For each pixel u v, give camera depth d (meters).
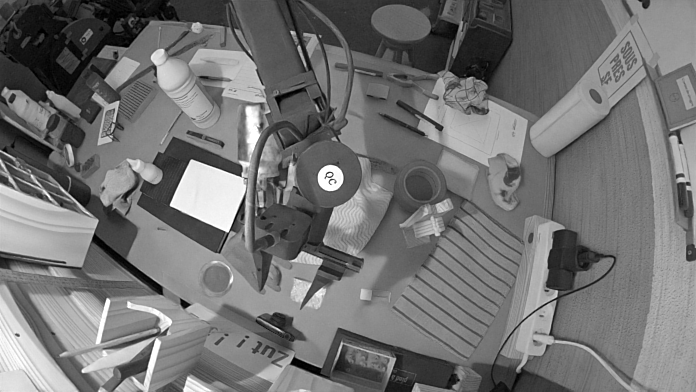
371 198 0.585
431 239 0.575
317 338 0.504
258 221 0.236
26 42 0.760
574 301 0.422
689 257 0.184
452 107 0.668
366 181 0.601
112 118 0.663
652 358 0.187
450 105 0.650
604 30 0.492
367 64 0.734
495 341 0.495
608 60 0.467
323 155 0.240
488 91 1.580
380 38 2.079
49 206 0.265
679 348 0.149
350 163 0.245
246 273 0.534
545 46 0.871
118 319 0.233
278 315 0.482
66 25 1.008
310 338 0.503
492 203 0.602
